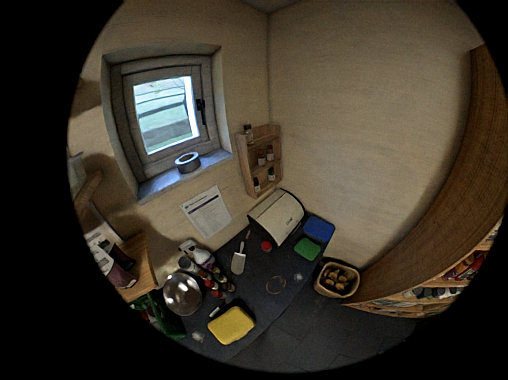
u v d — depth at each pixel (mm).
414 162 382
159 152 398
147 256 156
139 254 140
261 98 675
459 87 160
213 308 240
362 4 252
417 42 211
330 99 527
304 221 847
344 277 733
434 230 247
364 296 423
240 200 712
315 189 762
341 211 699
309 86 560
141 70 224
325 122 582
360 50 366
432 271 128
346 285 677
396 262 394
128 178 221
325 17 367
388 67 332
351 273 756
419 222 389
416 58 245
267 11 460
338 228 761
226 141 604
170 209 359
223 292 328
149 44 160
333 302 663
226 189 612
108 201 120
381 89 384
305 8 384
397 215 482
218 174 558
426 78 252
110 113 143
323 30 405
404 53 268
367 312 446
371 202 562
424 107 297
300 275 485
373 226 590
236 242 663
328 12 347
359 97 450
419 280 155
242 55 490
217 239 590
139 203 229
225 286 333
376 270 549
